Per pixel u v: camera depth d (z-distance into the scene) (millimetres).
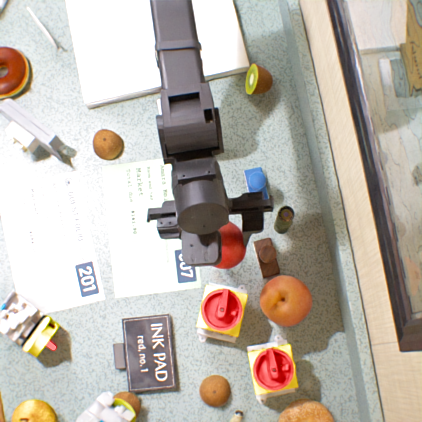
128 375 1288
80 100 1387
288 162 1361
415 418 980
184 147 965
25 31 1412
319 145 1262
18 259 1339
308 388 1294
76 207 1353
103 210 1352
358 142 896
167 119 949
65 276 1333
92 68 1372
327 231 1315
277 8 1411
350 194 1179
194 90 954
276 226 1298
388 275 866
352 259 1230
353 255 1239
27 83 1394
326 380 1296
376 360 1186
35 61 1401
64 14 1416
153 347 1295
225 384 1273
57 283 1331
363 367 1201
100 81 1367
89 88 1365
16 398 1299
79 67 1372
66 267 1335
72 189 1358
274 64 1392
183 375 1302
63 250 1340
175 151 970
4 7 1421
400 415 1069
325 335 1309
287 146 1366
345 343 1306
